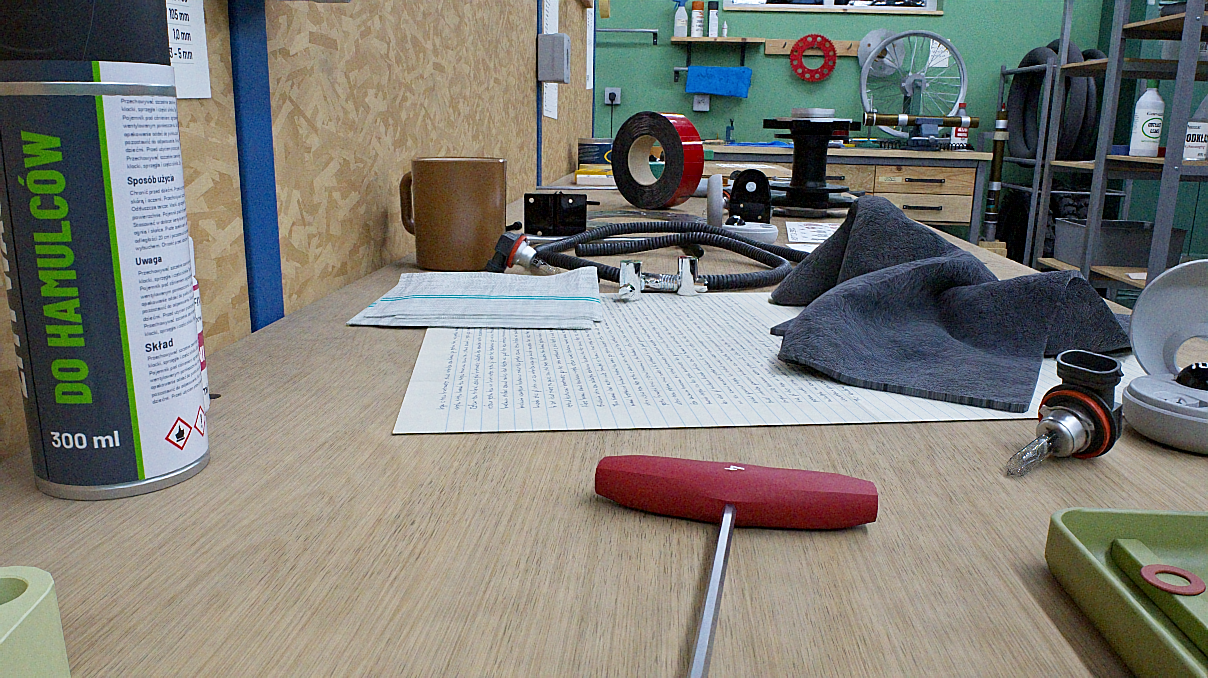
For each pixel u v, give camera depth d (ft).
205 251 1.587
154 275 0.947
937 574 0.835
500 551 0.869
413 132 2.854
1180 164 8.211
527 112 5.086
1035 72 15.063
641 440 1.180
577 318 1.836
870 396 1.375
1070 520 0.841
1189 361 1.633
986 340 1.601
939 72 15.820
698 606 0.775
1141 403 1.188
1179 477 1.075
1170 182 8.258
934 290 1.693
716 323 1.858
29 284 0.900
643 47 16.121
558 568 0.838
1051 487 1.042
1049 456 1.142
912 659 0.700
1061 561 0.795
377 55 2.474
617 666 0.687
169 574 0.808
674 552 0.873
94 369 0.925
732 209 3.539
